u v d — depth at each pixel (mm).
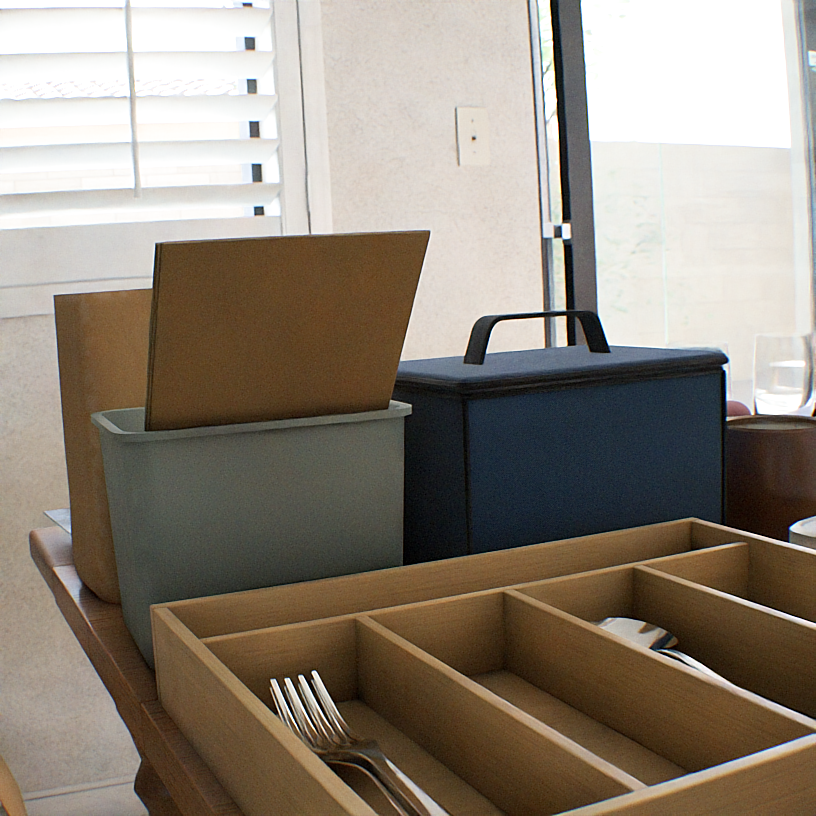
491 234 2183
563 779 370
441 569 603
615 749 457
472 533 630
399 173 2103
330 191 2030
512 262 2205
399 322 573
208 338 546
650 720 451
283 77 1964
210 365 558
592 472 660
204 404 574
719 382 700
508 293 2209
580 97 2293
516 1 2151
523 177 2195
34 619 1953
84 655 1990
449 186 2141
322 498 607
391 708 500
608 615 584
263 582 604
